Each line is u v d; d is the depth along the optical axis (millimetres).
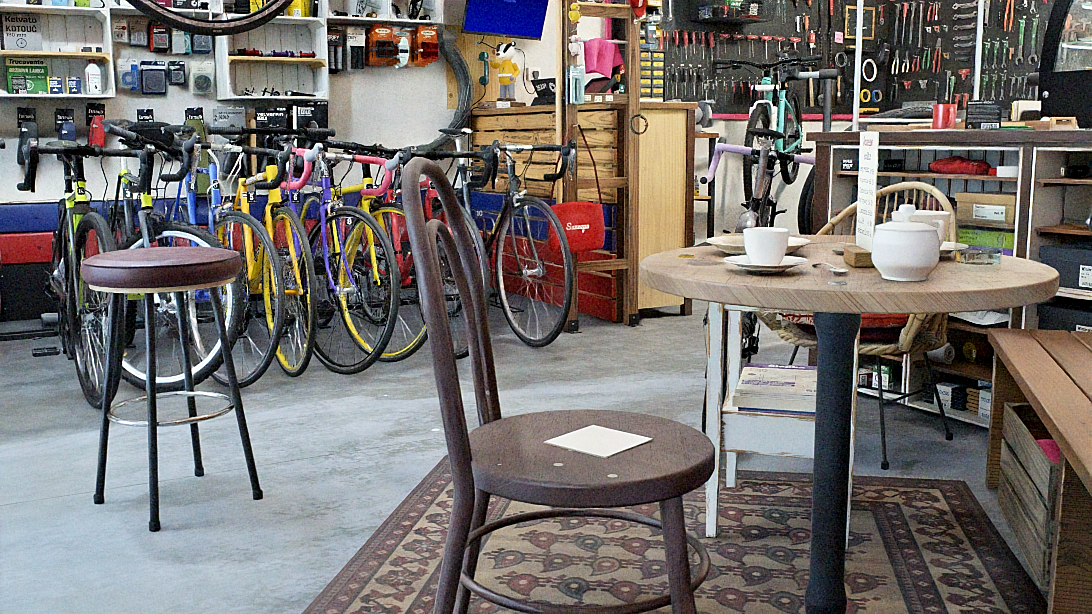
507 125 6026
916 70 7794
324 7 5713
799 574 2208
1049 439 2456
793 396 2355
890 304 1264
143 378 3852
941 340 2992
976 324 3275
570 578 2198
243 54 5572
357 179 6194
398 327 5137
